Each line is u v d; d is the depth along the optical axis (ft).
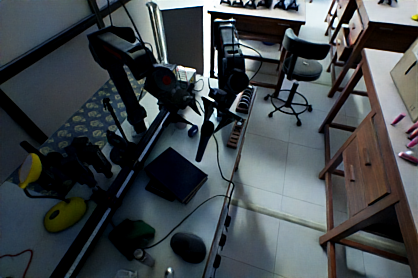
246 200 5.711
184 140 3.262
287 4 6.441
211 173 2.909
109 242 2.338
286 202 5.692
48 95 5.081
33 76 4.653
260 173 6.238
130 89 2.748
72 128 3.376
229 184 2.812
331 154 6.705
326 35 11.745
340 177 6.193
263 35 8.521
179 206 2.612
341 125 6.845
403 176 2.927
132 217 2.515
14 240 2.336
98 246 2.311
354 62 7.294
